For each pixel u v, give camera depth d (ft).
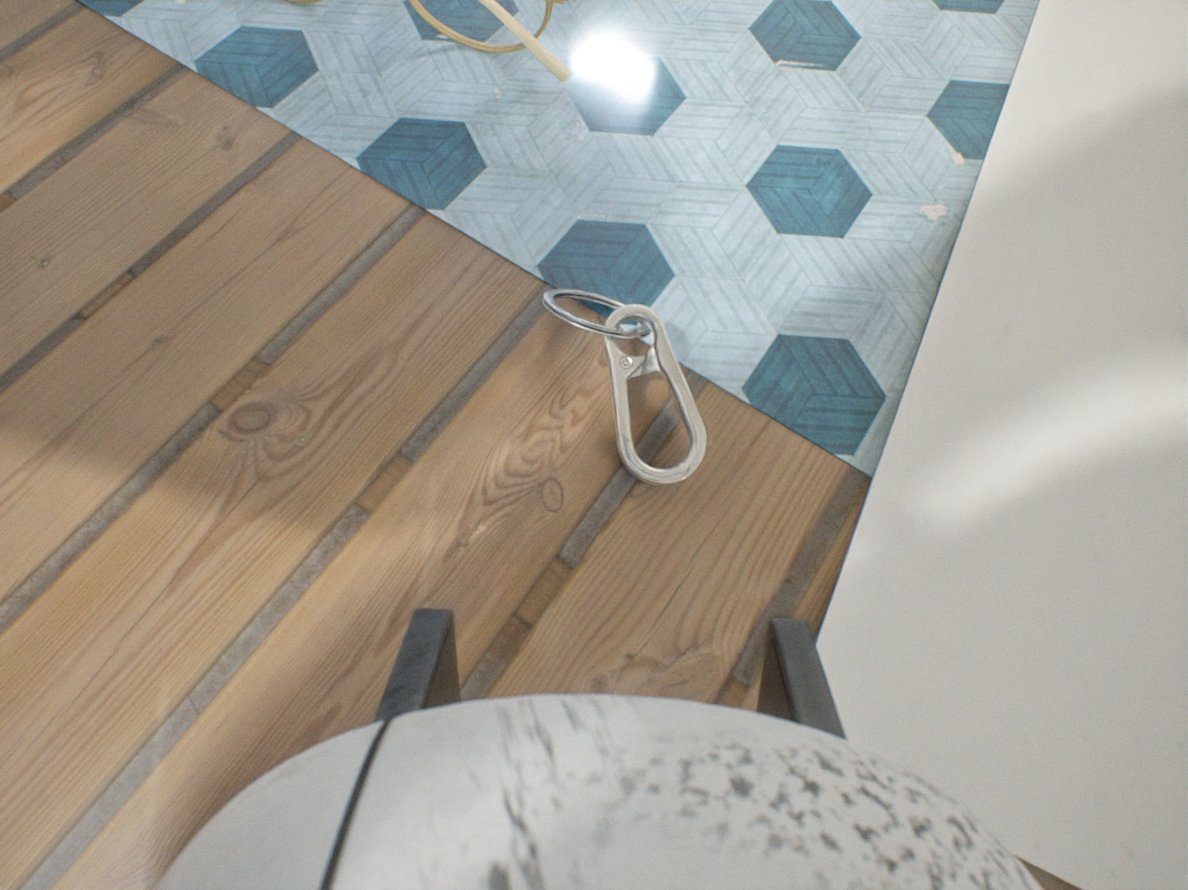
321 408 0.664
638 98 0.837
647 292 0.730
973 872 0.165
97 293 0.701
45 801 0.529
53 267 0.710
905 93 0.861
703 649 0.595
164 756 0.545
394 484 0.639
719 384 0.692
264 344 0.688
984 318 0.730
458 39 0.850
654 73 0.854
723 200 0.782
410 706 0.247
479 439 0.660
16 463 0.629
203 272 0.716
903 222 0.783
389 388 0.676
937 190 0.803
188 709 0.558
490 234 0.749
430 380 0.681
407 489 0.638
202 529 0.614
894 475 0.657
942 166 0.818
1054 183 0.808
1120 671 0.596
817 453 0.671
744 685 0.586
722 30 0.889
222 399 0.663
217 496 0.627
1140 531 0.647
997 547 0.634
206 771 0.542
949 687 0.585
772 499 0.651
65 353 0.674
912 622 0.604
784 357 0.708
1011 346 0.718
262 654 0.577
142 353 0.678
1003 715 0.578
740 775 0.167
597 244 0.751
